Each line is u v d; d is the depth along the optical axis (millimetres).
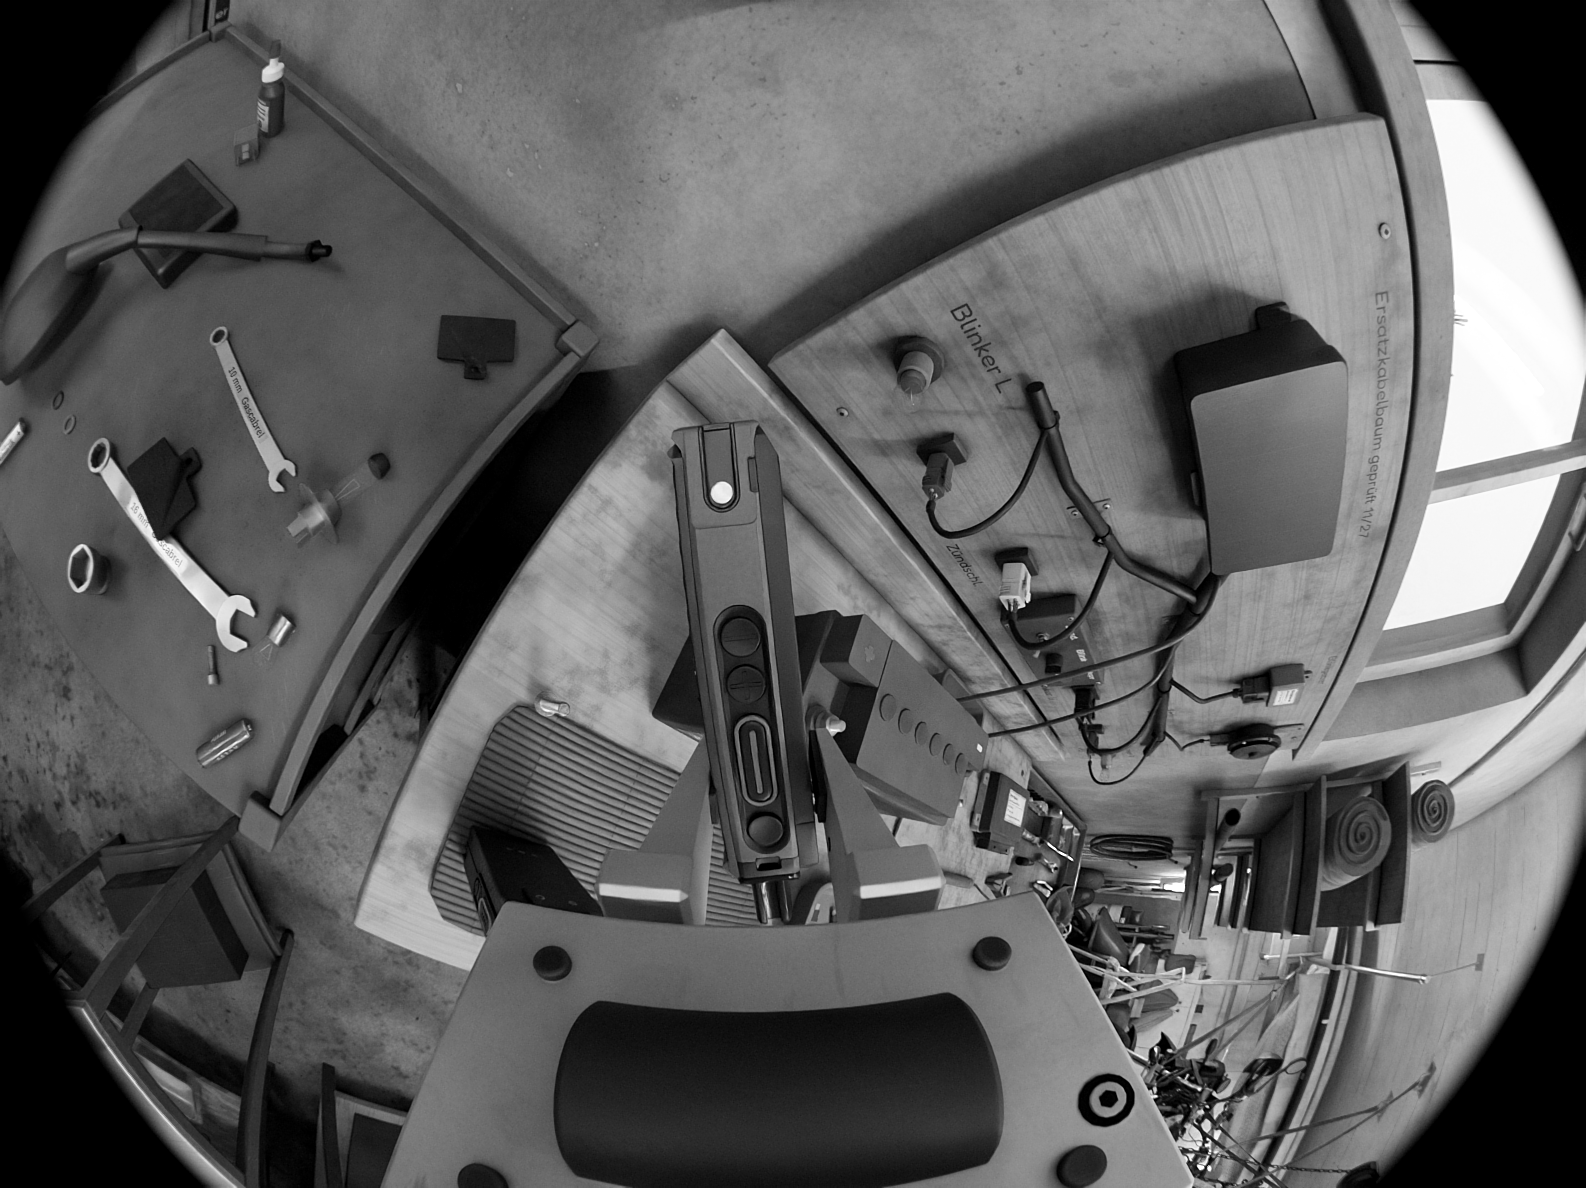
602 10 140
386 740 755
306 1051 312
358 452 231
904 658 260
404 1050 512
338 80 141
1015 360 247
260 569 175
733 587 113
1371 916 275
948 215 223
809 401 335
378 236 227
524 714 260
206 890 262
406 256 248
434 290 268
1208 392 162
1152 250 156
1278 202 95
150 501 102
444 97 189
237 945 271
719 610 113
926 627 554
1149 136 129
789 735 116
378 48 126
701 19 147
